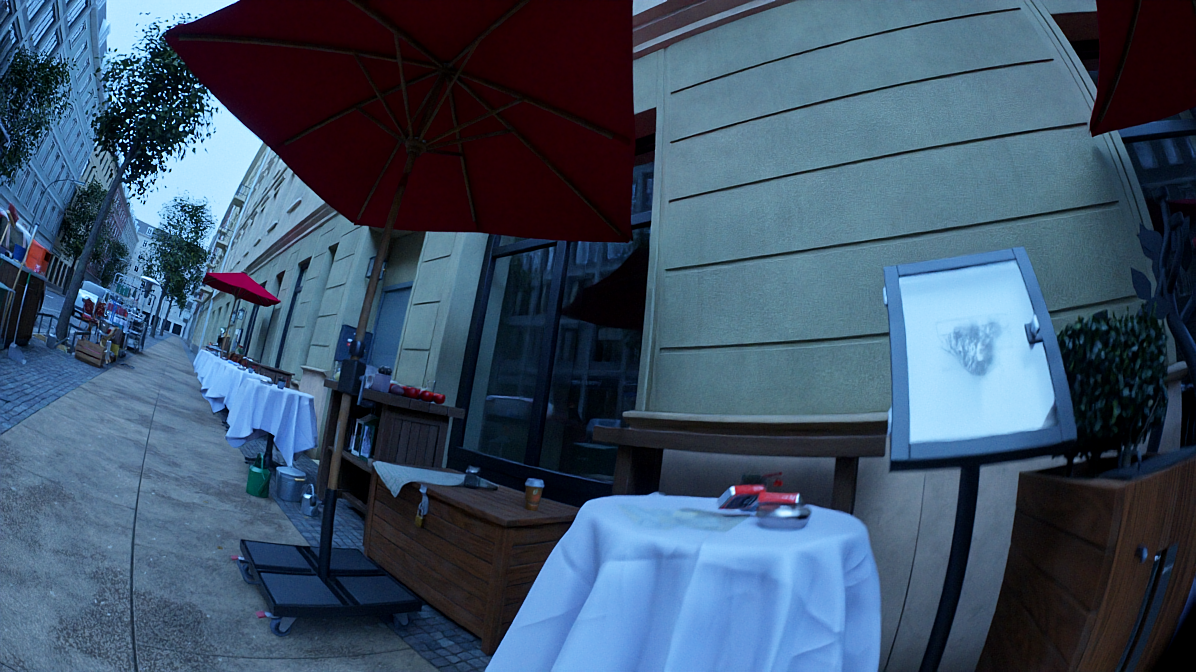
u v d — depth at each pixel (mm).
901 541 1010
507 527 1330
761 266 1789
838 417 1312
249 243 14579
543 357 2734
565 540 765
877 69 1646
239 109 1672
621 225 2491
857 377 1371
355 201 2685
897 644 825
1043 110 1010
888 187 1495
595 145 1887
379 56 1783
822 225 1656
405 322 3567
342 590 1177
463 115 2204
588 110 1691
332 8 1272
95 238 4330
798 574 505
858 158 1621
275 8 1174
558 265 2936
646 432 1424
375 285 1616
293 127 1951
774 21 2151
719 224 1997
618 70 1355
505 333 3907
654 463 1593
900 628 852
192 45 1273
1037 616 267
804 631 487
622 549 628
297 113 1881
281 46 1527
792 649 479
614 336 4346
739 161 2034
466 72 1969
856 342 1424
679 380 1859
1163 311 353
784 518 672
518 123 2149
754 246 1842
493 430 3646
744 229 1901
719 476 1556
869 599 518
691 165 2221
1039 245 979
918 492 1044
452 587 1373
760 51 2155
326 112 1969
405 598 1229
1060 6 894
